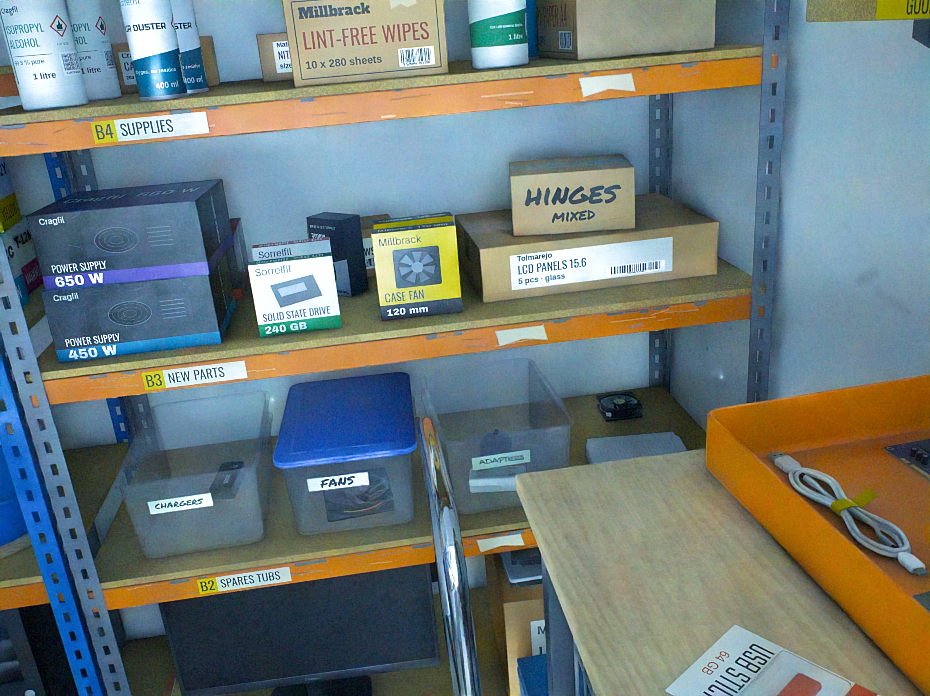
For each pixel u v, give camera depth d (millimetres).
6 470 1399
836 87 1127
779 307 1361
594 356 1876
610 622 611
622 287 1384
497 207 1729
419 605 1600
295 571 1396
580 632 604
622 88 1192
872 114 1056
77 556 1363
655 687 549
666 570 662
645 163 1738
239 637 1585
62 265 1220
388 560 1413
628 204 1365
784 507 660
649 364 1883
